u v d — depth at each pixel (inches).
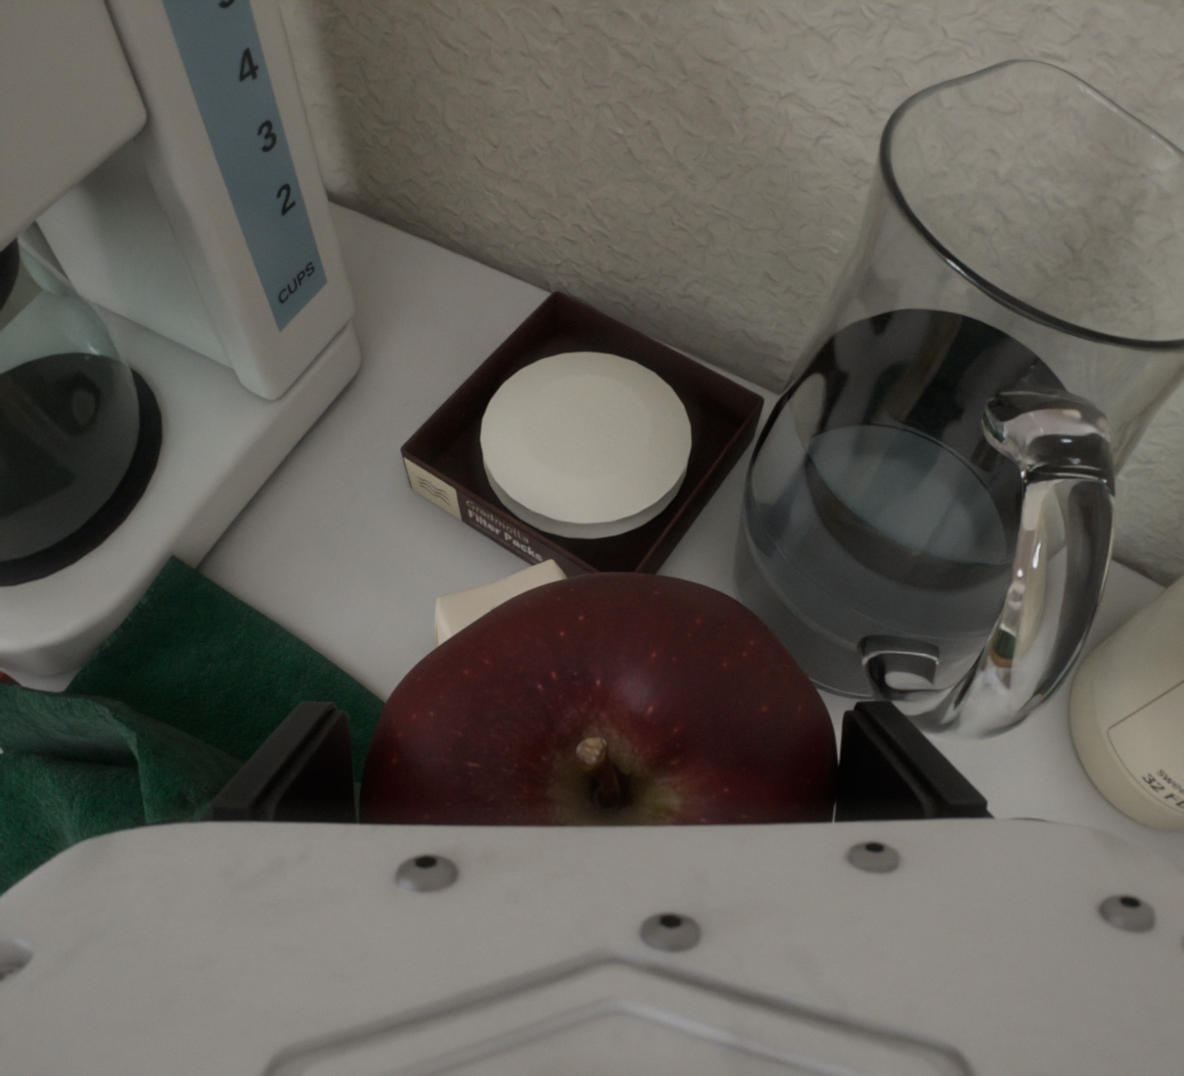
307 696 13.62
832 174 13.23
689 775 4.84
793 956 2.08
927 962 2.04
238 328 13.15
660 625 4.98
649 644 4.92
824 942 2.14
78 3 7.97
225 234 11.76
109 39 8.55
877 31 11.00
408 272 18.39
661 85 13.56
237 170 11.36
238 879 2.43
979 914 2.24
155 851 2.58
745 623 5.19
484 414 16.46
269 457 15.20
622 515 14.46
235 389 15.01
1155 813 12.25
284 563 14.95
